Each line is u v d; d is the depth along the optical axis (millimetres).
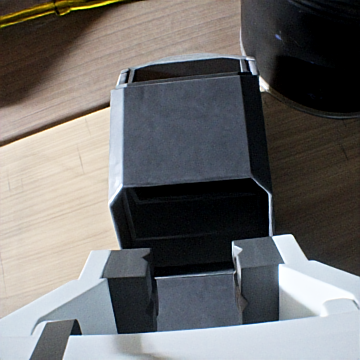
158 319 142
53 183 210
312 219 192
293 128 208
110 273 88
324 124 208
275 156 204
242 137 128
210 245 148
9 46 244
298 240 190
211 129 130
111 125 139
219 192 150
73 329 59
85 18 245
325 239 189
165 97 135
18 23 250
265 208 144
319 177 199
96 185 207
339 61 163
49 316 71
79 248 197
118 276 86
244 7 187
